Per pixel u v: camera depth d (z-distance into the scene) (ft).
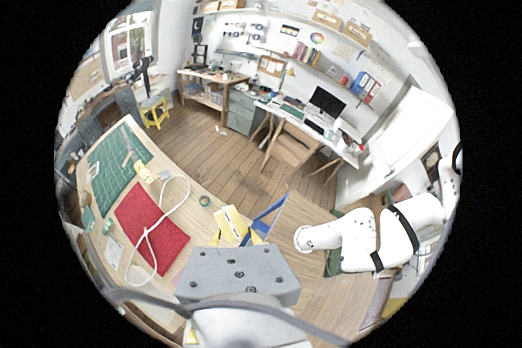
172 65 5.513
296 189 5.307
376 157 3.643
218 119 6.741
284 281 0.215
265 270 0.267
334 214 4.698
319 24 1.999
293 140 4.863
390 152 2.851
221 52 4.620
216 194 4.319
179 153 4.838
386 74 2.140
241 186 4.770
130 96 3.235
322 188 5.550
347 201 4.460
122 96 2.773
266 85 5.624
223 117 5.865
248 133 5.977
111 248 0.501
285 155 4.243
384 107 3.118
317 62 3.669
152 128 5.172
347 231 0.704
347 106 4.293
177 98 7.280
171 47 4.297
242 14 2.897
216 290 0.178
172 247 0.955
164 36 3.182
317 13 1.642
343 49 2.632
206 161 4.995
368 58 2.244
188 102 7.197
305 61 3.473
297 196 1.774
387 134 3.215
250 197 4.598
